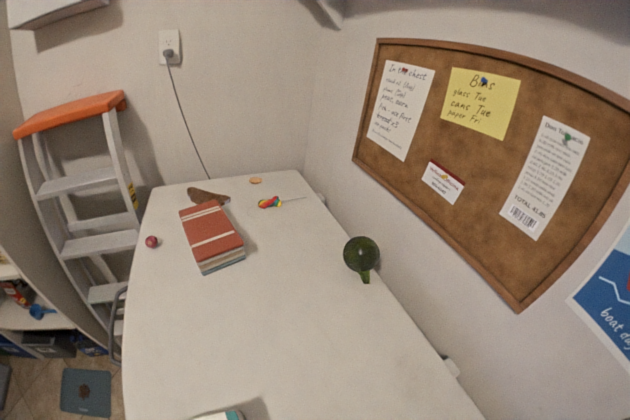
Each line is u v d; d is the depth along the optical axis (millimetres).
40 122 309
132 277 402
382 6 399
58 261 524
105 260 825
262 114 797
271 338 363
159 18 434
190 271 452
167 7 422
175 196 672
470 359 346
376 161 554
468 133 313
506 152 259
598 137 126
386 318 422
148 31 443
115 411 541
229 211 647
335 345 366
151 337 311
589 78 115
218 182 774
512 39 195
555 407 145
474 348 340
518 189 250
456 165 349
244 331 366
